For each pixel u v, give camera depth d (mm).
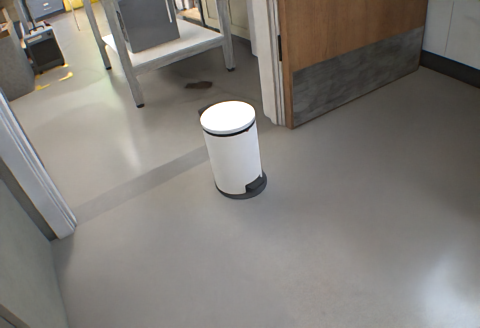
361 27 1267
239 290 836
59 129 1665
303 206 1038
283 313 770
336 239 921
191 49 1705
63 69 2471
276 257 903
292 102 1276
